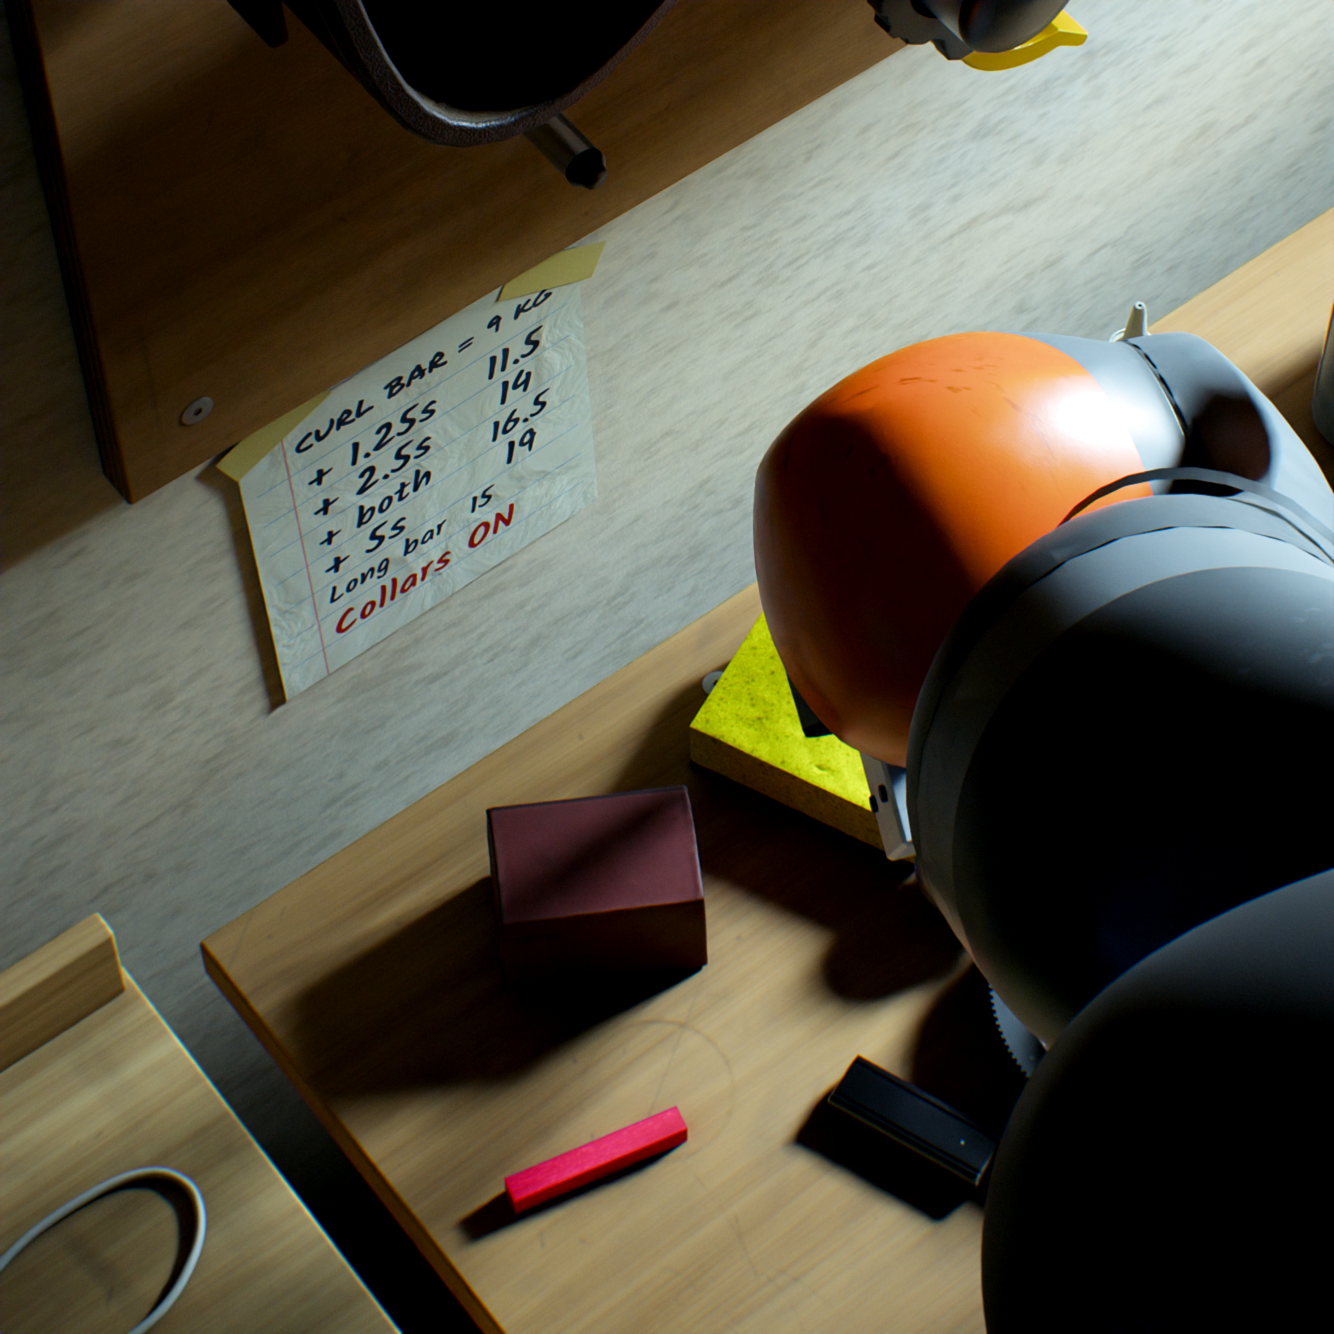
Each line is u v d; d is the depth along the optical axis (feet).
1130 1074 2.430
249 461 4.410
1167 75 5.256
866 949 4.780
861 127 4.818
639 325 4.787
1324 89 5.602
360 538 4.682
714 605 5.429
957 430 3.554
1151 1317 2.358
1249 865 2.858
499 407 4.689
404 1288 6.344
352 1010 4.721
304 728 4.910
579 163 3.757
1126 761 2.930
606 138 4.346
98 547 4.340
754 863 4.852
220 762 4.830
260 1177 4.516
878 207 4.980
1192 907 2.885
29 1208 4.489
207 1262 4.451
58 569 4.317
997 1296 2.478
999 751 3.026
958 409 3.571
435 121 3.420
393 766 5.131
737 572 5.408
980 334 3.739
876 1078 4.631
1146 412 3.674
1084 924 2.933
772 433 5.202
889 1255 4.535
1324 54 5.526
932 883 3.182
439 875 4.836
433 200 4.205
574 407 4.805
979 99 4.964
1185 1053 2.414
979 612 3.185
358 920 4.796
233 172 3.939
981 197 5.143
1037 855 2.959
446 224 4.252
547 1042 4.698
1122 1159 2.392
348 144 4.036
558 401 4.771
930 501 3.516
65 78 3.671
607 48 3.518
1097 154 5.277
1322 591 3.041
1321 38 5.486
